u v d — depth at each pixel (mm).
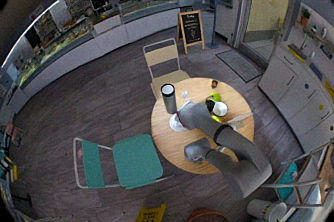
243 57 2081
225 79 1801
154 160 851
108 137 1490
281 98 1191
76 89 2177
